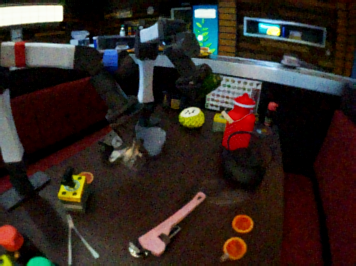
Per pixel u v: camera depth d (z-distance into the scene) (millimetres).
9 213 340
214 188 460
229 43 3262
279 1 2359
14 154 376
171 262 253
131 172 568
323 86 547
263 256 206
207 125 859
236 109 601
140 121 861
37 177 499
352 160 278
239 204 378
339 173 335
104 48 2003
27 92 910
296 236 350
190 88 535
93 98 1296
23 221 329
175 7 4912
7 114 356
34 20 5140
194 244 291
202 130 816
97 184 510
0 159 760
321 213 380
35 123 943
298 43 2354
